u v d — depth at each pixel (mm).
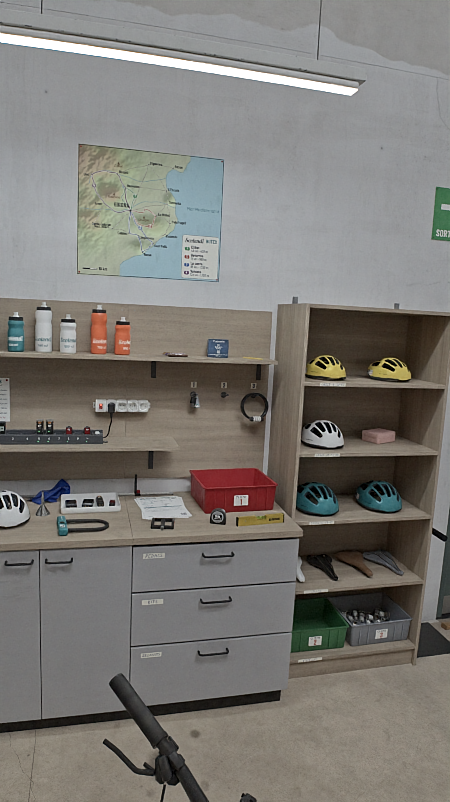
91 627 2289
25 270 2563
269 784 2139
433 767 2254
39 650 2251
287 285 2876
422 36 2843
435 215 3011
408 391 3053
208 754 2279
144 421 2791
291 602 2497
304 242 2862
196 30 2576
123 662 2347
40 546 2176
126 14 2493
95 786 2086
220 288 2795
